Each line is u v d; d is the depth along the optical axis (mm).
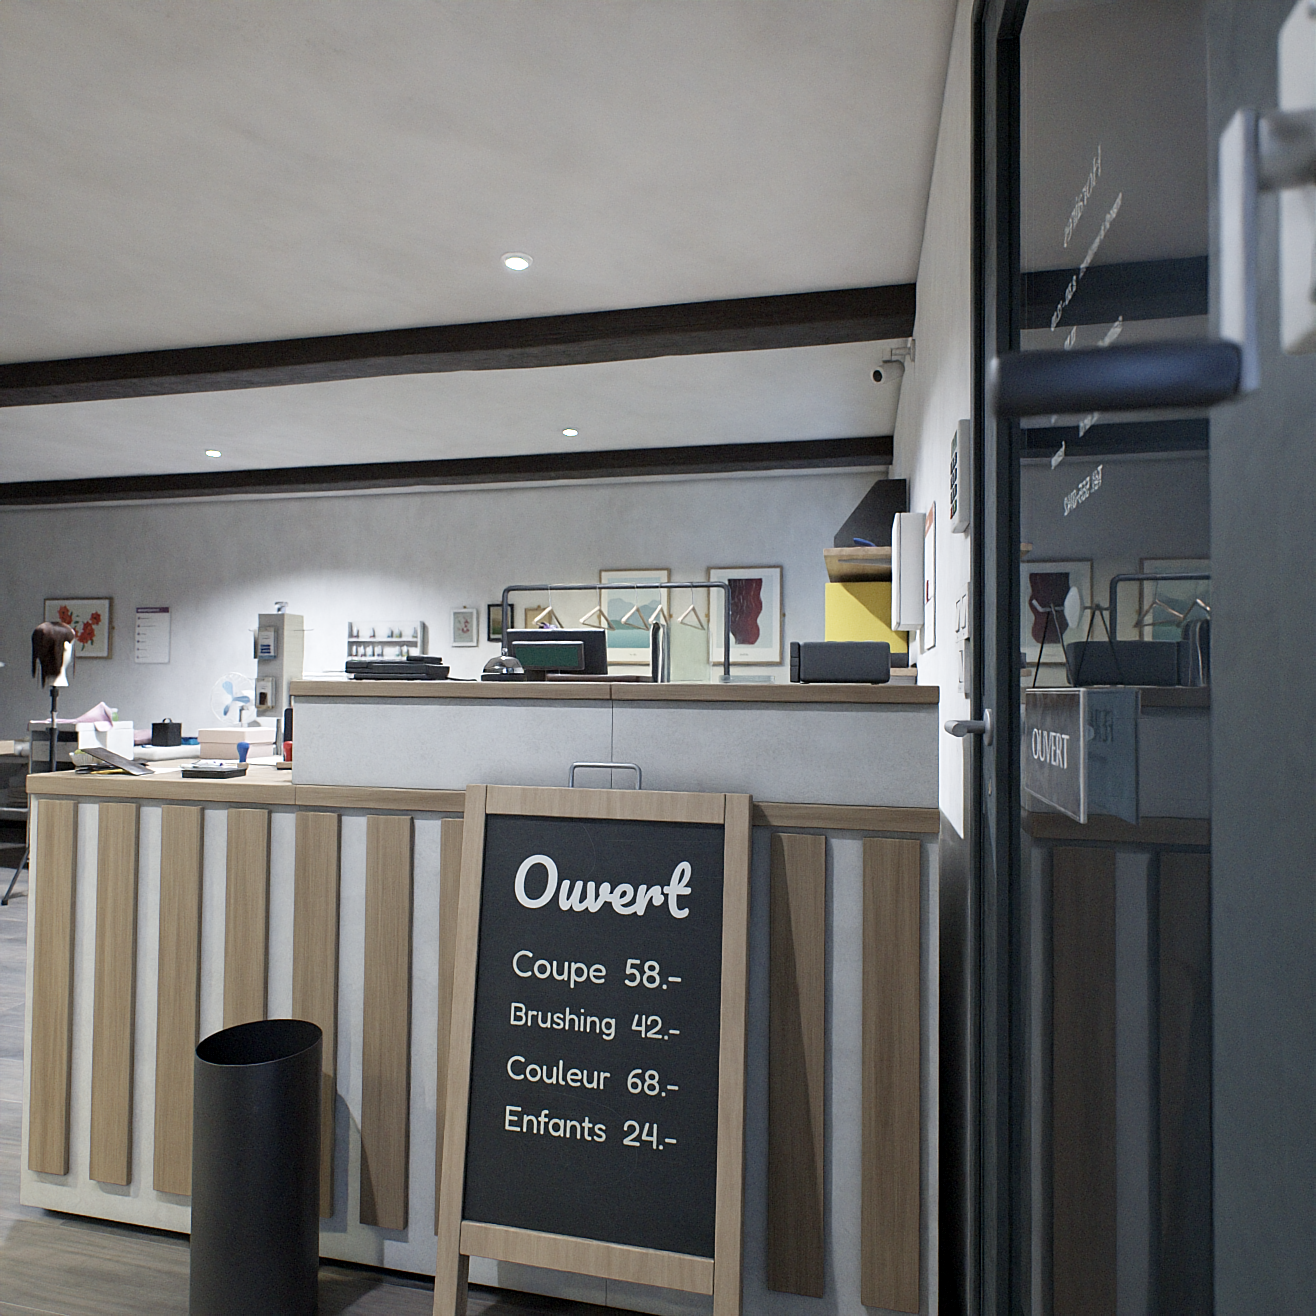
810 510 5265
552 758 1551
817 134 2047
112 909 1735
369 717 1633
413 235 2522
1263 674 404
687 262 2666
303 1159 1447
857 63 1814
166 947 1705
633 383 3725
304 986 1636
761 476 5321
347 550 5956
